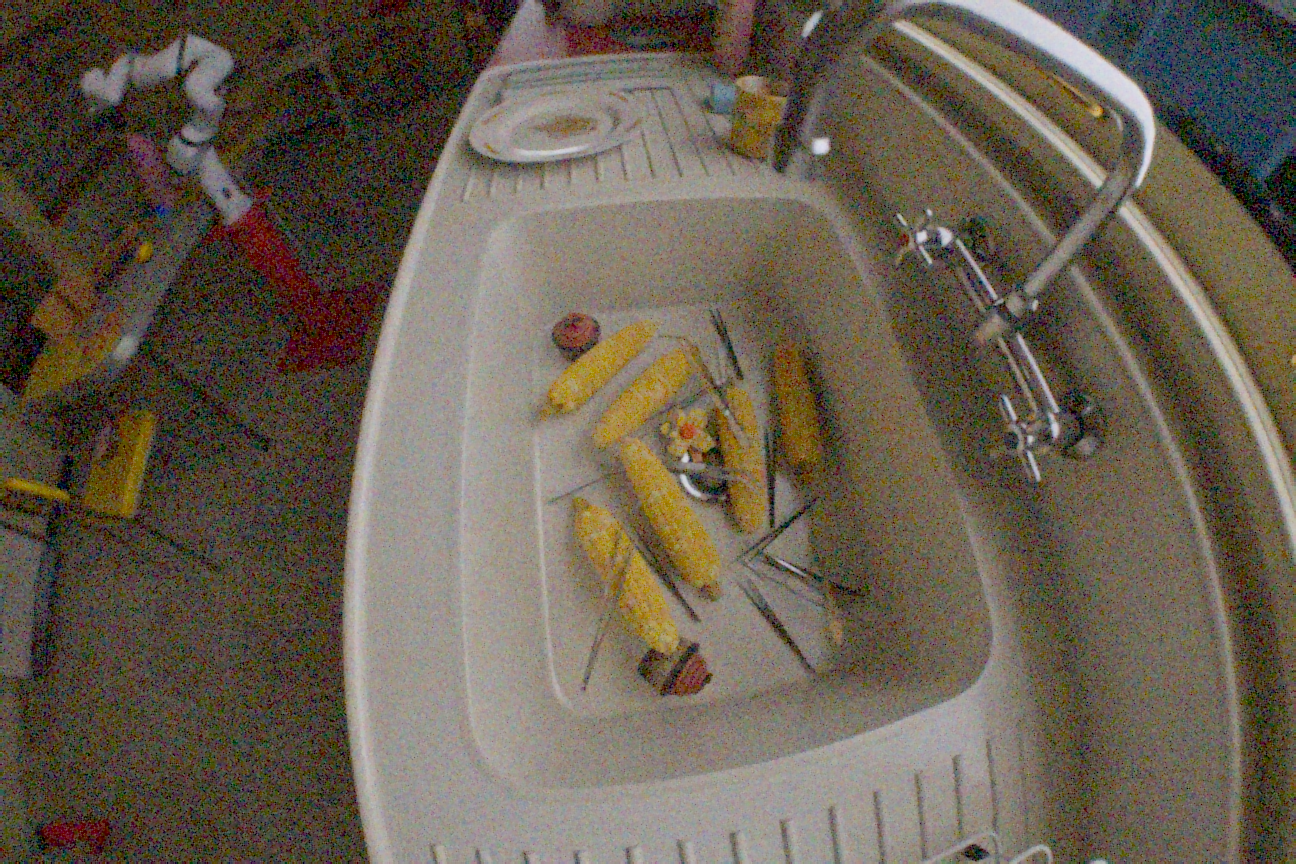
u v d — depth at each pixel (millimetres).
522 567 406
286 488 1188
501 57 721
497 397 417
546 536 474
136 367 1412
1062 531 271
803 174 154
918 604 360
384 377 345
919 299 411
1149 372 198
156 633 868
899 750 227
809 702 333
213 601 975
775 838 202
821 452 493
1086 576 242
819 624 435
